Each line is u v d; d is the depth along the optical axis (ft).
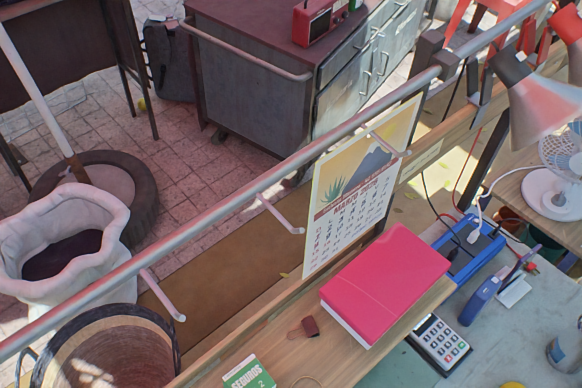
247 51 6.543
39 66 7.345
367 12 6.593
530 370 3.909
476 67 2.928
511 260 4.462
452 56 2.284
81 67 7.800
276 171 1.896
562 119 2.508
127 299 6.283
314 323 2.971
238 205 1.825
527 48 3.179
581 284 4.557
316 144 1.981
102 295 1.610
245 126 7.621
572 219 4.525
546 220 4.562
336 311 2.937
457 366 3.865
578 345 3.618
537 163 4.953
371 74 7.857
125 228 6.915
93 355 5.817
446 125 2.878
